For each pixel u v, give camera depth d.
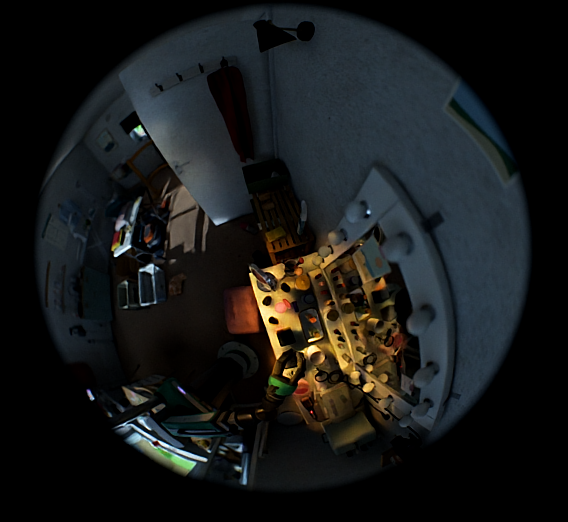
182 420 0.173
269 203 0.916
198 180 1.070
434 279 0.146
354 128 0.256
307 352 0.644
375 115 0.175
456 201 0.103
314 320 0.627
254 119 0.747
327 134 0.373
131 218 1.083
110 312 1.159
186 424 0.152
